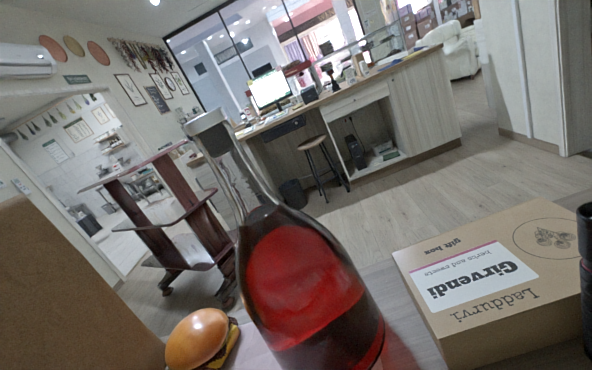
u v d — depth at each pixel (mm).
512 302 251
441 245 346
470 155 2416
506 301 254
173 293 2565
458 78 4705
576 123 1774
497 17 1984
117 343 395
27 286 322
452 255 325
